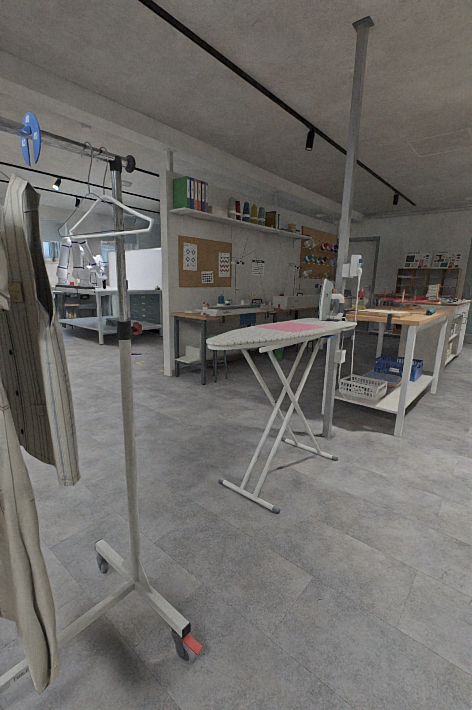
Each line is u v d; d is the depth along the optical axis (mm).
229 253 4341
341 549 1452
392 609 1192
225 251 4278
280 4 1817
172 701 918
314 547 1459
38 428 728
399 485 1922
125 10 1887
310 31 2007
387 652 1054
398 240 7032
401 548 1467
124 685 951
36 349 666
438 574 1341
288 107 2871
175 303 3804
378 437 2510
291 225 5099
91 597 1207
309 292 6178
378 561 1395
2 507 657
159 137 3251
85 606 1174
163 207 3535
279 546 1459
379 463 2150
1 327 761
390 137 3436
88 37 2109
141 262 6609
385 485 1918
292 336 1572
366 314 2561
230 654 1036
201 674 982
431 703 930
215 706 910
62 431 631
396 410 2566
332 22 1933
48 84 2484
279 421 2747
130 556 1107
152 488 1835
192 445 2316
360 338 6900
